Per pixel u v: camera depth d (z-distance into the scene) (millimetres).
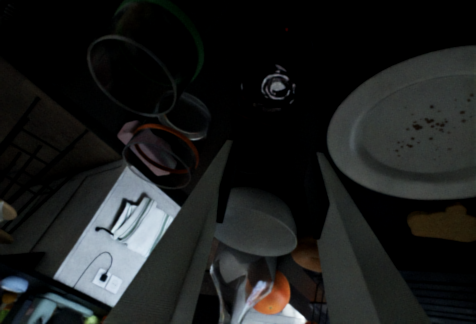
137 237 2067
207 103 387
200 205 71
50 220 2293
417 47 275
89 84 421
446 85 287
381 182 386
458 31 259
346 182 431
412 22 262
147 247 2096
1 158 2835
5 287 1833
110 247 1991
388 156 367
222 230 543
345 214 75
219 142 439
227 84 356
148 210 2097
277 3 276
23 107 2146
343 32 280
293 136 391
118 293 1987
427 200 416
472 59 255
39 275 1644
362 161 370
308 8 273
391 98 309
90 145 2291
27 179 3047
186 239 60
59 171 2746
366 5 260
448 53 255
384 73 279
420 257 524
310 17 277
